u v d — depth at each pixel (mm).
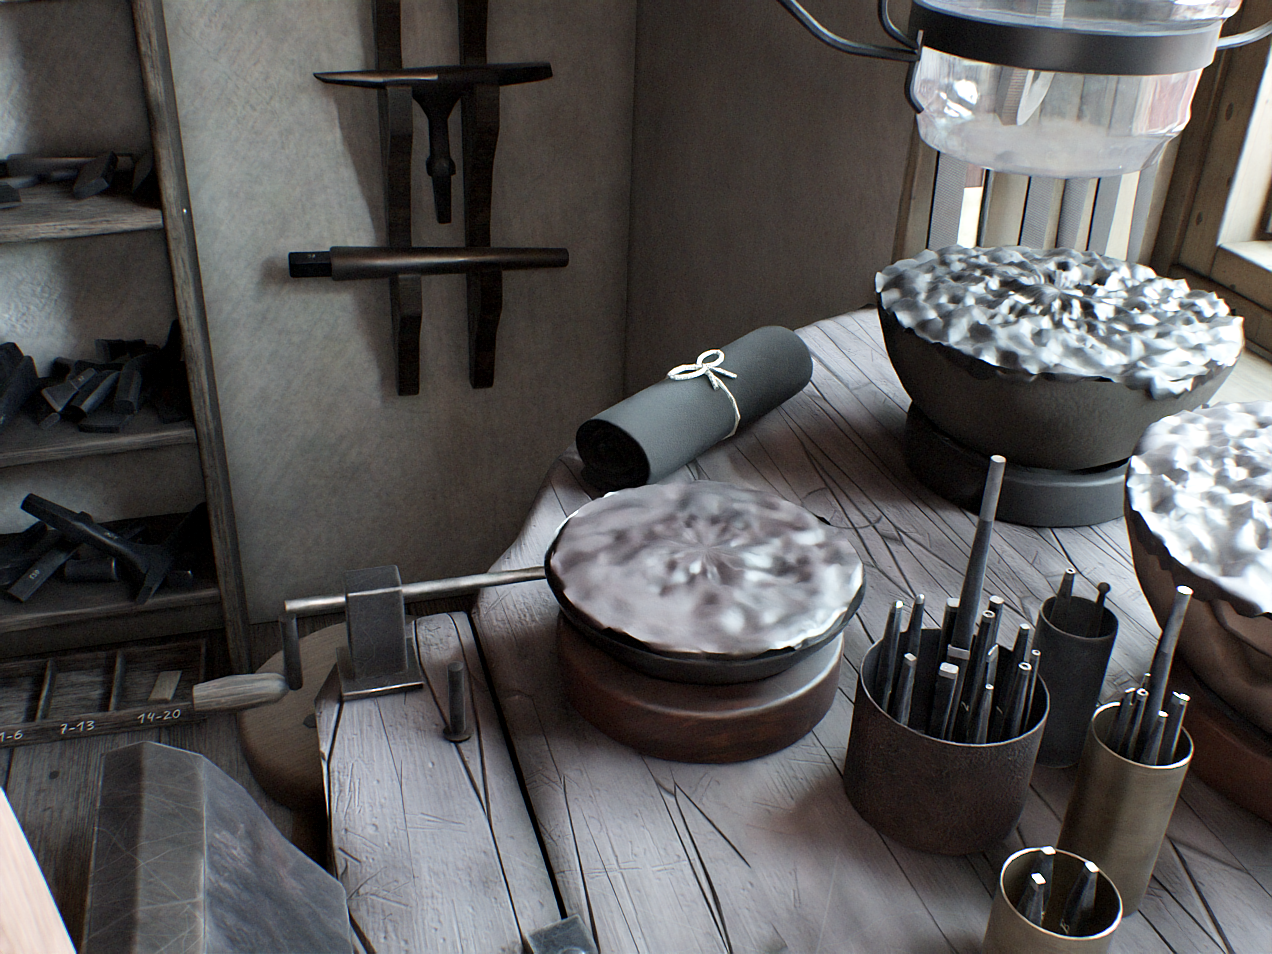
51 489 1996
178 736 1964
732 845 610
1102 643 626
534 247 1954
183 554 1923
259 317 1959
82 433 1738
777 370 986
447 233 1982
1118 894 520
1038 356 800
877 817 616
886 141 1205
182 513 2066
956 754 577
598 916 569
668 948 556
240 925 355
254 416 2035
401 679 701
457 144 1919
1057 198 1220
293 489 2118
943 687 571
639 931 563
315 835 1378
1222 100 1202
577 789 639
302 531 2162
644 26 1871
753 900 581
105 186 1627
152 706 1958
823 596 658
